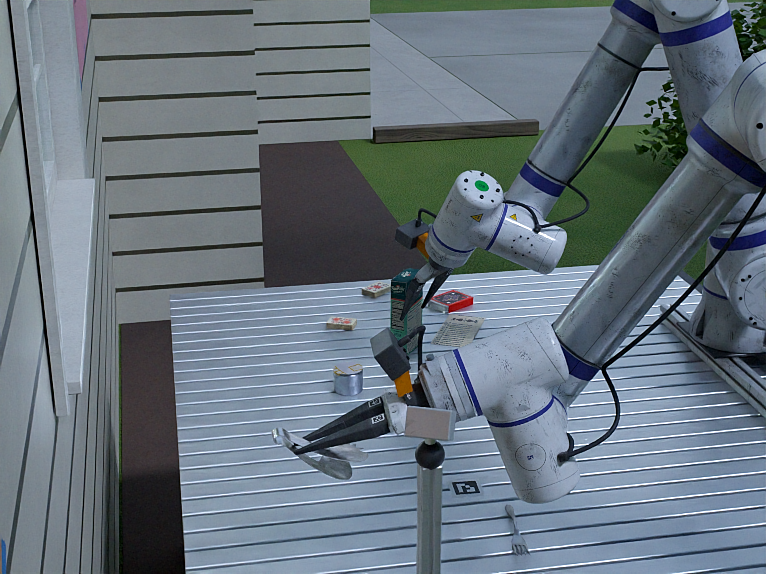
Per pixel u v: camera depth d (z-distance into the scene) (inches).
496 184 90.53
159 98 172.18
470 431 88.60
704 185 64.13
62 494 62.64
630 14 89.11
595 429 88.91
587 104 92.03
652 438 87.62
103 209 155.84
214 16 169.77
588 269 122.05
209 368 99.32
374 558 72.94
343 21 284.89
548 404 65.02
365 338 105.57
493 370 63.70
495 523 76.65
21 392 47.61
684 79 85.35
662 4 82.31
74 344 67.66
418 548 44.22
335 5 283.16
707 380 96.88
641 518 77.20
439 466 42.60
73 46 97.55
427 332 106.56
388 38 447.05
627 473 82.67
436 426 41.75
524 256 90.97
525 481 65.87
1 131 47.62
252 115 175.89
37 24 94.02
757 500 79.24
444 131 294.04
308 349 102.99
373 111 326.18
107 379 128.38
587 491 80.63
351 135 295.14
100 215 144.04
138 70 170.18
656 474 82.53
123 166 174.53
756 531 75.69
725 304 97.42
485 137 296.98
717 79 84.35
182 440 87.38
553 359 63.62
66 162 100.21
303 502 79.17
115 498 125.62
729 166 62.91
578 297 68.94
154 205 177.53
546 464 65.25
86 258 81.64
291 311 111.33
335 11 283.66
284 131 291.24
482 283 118.26
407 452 85.58
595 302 67.76
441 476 42.72
